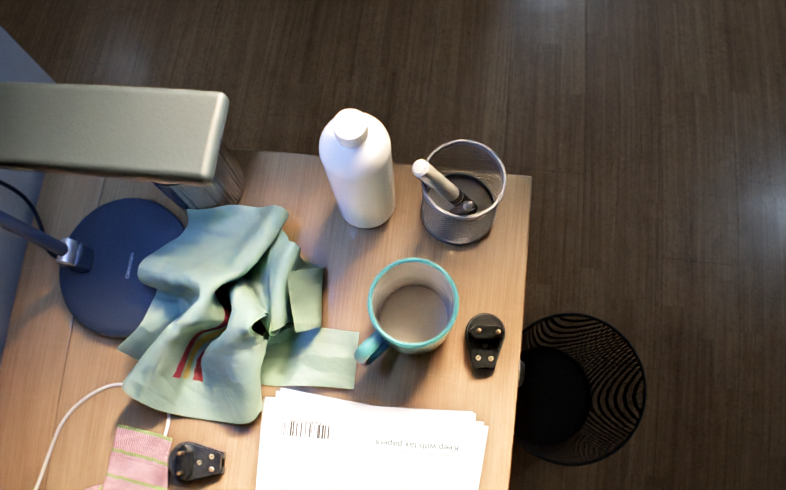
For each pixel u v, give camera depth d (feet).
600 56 5.300
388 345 2.120
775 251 4.863
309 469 2.153
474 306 2.313
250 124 5.195
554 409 4.595
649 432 4.550
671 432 4.545
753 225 4.918
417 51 5.332
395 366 2.266
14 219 1.880
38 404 2.246
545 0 5.444
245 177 2.448
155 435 2.205
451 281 2.010
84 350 2.295
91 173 1.084
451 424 2.183
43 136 1.089
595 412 4.426
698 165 5.048
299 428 2.187
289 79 5.289
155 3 5.520
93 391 2.247
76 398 2.251
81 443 2.211
